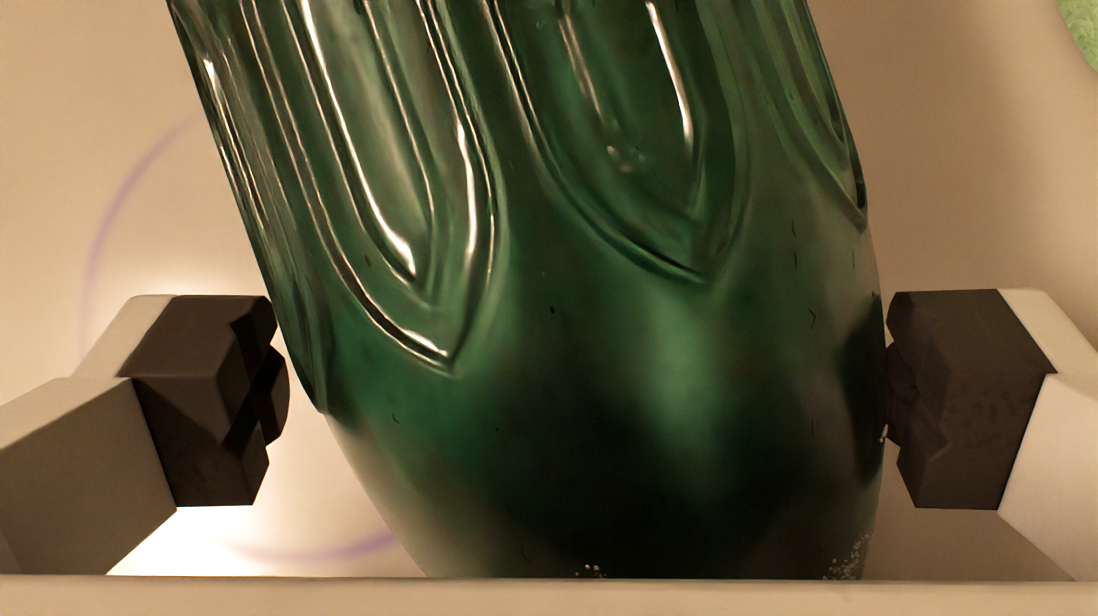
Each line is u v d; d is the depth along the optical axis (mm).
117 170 159
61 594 55
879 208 134
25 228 160
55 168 161
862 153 135
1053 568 123
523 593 54
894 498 128
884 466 129
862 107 136
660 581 55
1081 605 52
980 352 86
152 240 155
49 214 160
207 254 153
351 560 141
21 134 163
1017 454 88
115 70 162
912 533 127
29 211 161
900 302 97
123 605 54
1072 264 128
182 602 54
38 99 164
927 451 90
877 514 128
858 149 136
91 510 87
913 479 93
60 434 82
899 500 128
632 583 55
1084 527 83
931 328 92
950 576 125
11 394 156
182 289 153
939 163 133
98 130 160
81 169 160
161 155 157
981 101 133
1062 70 132
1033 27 133
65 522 85
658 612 52
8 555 73
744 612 52
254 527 145
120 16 163
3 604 54
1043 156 131
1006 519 91
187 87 158
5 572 73
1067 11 130
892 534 127
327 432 145
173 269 154
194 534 146
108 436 86
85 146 160
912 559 126
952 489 91
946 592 53
